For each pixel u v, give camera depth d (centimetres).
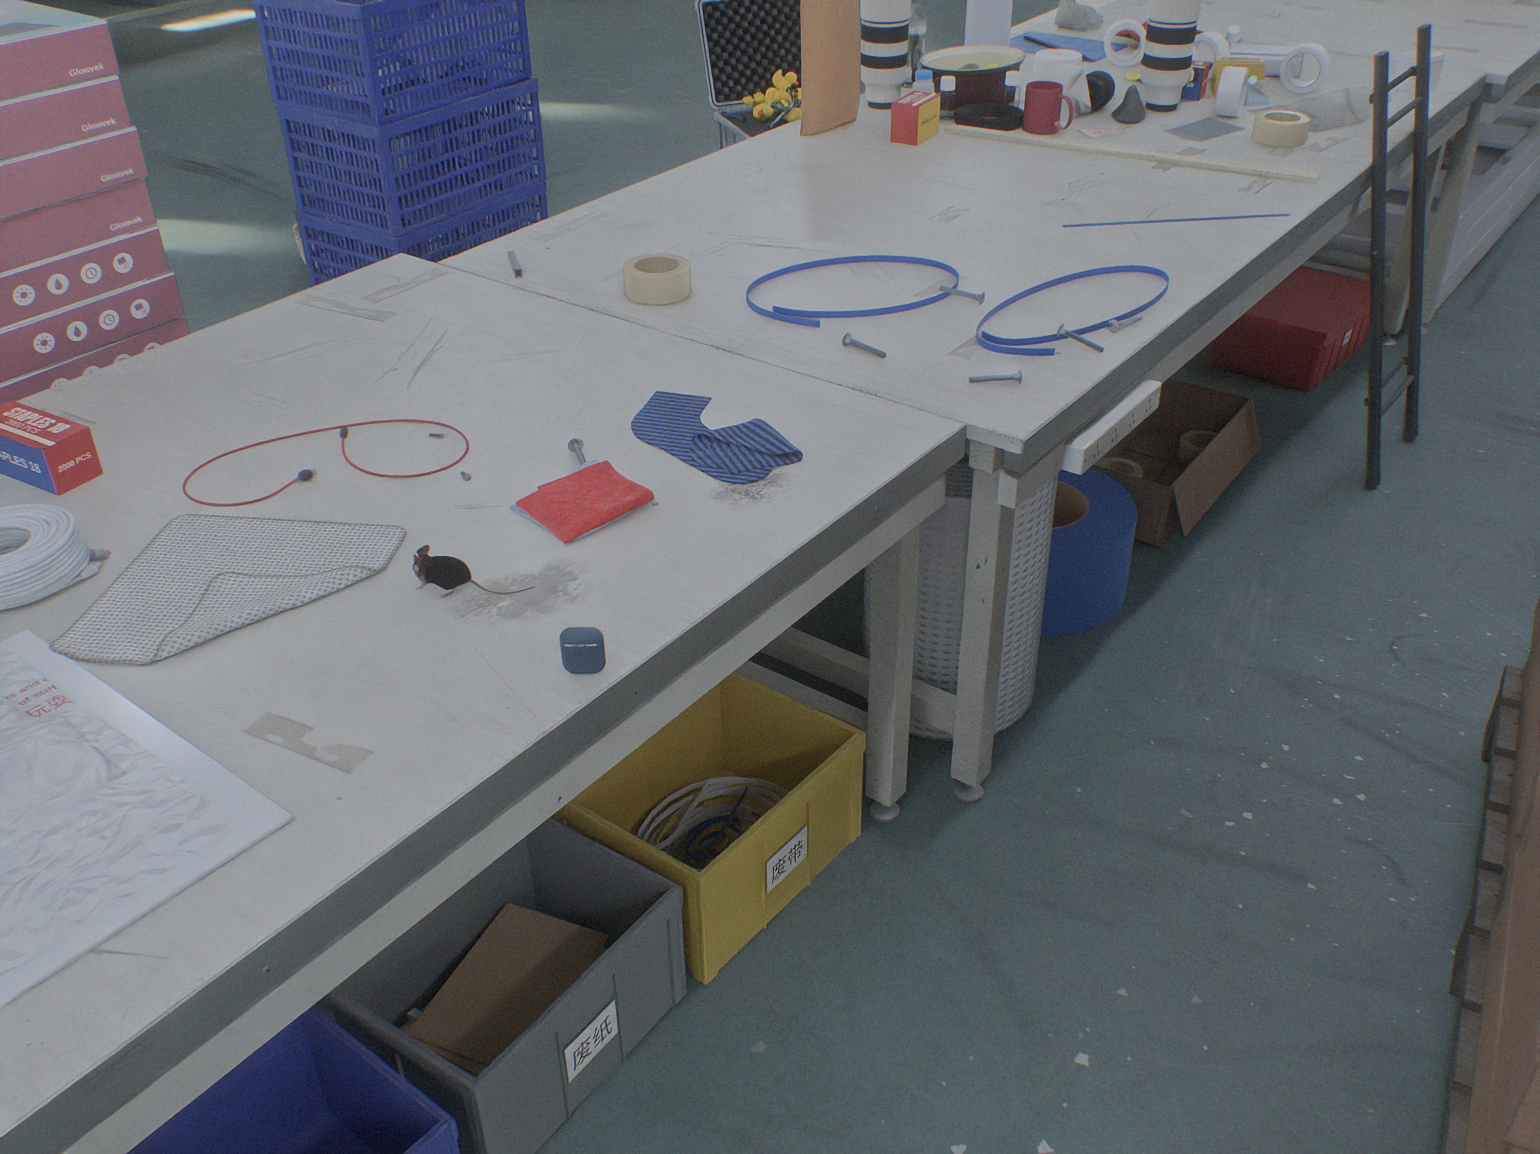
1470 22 401.0
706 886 198.0
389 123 374.6
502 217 444.7
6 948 120.7
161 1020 115.3
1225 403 335.9
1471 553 303.4
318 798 136.9
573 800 216.0
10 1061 111.7
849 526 182.2
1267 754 250.0
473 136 436.5
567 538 174.5
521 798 147.7
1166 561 302.6
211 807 135.0
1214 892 222.8
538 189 426.7
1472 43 380.6
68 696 149.7
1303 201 276.4
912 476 191.9
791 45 547.8
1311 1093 191.8
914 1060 197.3
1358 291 379.4
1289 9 418.0
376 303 240.1
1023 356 218.6
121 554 174.5
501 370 217.2
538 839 209.5
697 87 631.1
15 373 236.2
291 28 372.7
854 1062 197.1
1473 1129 165.0
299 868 129.0
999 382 211.1
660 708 163.0
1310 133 314.0
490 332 229.3
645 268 243.2
